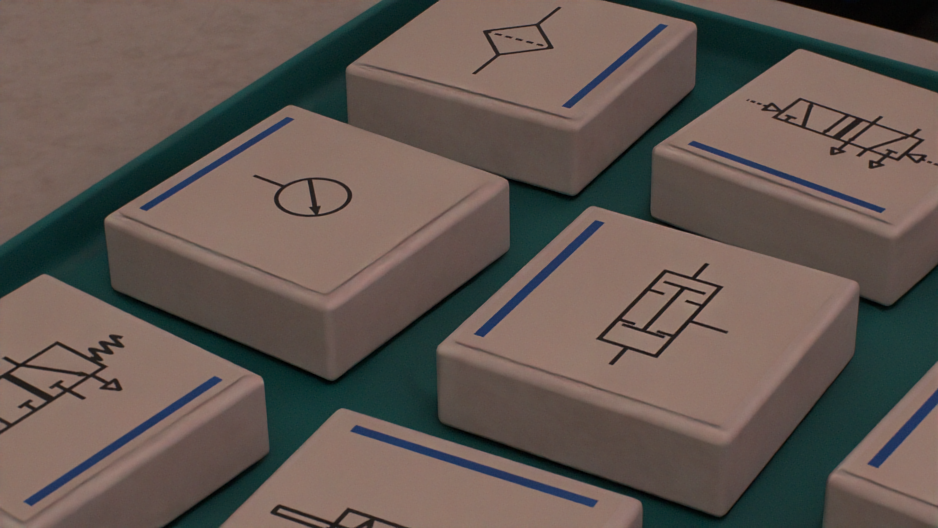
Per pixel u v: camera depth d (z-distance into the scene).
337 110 0.489
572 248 0.407
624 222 0.414
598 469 0.376
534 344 0.382
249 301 0.405
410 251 0.409
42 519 0.345
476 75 0.464
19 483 0.352
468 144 0.461
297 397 0.400
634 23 0.483
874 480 0.349
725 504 0.366
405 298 0.412
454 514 0.344
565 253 0.406
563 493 0.348
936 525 0.342
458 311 0.423
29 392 0.372
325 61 0.494
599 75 0.463
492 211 0.427
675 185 0.439
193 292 0.413
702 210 0.437
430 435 0.362
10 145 0.485
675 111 0.487
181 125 0.491
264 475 0.382
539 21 0.484
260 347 0.409
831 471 0.380
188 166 0.436
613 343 0.382
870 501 0.347
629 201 0.455
